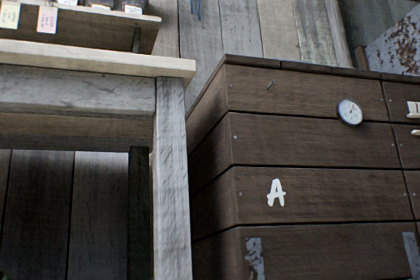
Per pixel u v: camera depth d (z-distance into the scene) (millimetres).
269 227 761
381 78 1004
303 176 826
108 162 1383
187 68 835
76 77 796
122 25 1310
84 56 772
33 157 1312
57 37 1351
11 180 1265
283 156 829
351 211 831
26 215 1242
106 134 1169
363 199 852
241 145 808
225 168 826
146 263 1165
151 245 1325
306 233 780
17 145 1212
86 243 1266
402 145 941
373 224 836
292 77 915
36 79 769
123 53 801
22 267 1187
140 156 1279
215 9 1786
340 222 832
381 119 953
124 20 1285
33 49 745
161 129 800
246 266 719
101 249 1273
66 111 995
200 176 1001
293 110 881
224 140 839
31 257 1204
